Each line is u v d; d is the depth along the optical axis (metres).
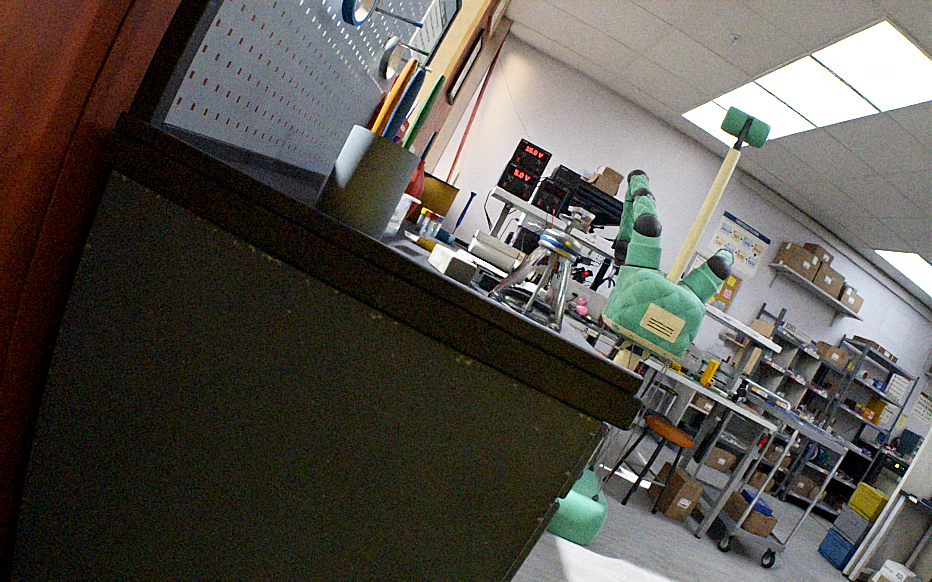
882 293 4.709
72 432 0.399
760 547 2.893
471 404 0.401
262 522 0.412
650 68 3.596
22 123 0.298
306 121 0.715
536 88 4.406
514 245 3.255
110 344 0.390
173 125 0.408
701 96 3.572
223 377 0.395
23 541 0.414
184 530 0.412
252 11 0.433
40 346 0.425
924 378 4.850
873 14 1.782
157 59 0.362
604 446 2.502
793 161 3.678
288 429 0.401
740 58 2.782
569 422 0.405
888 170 2.880
